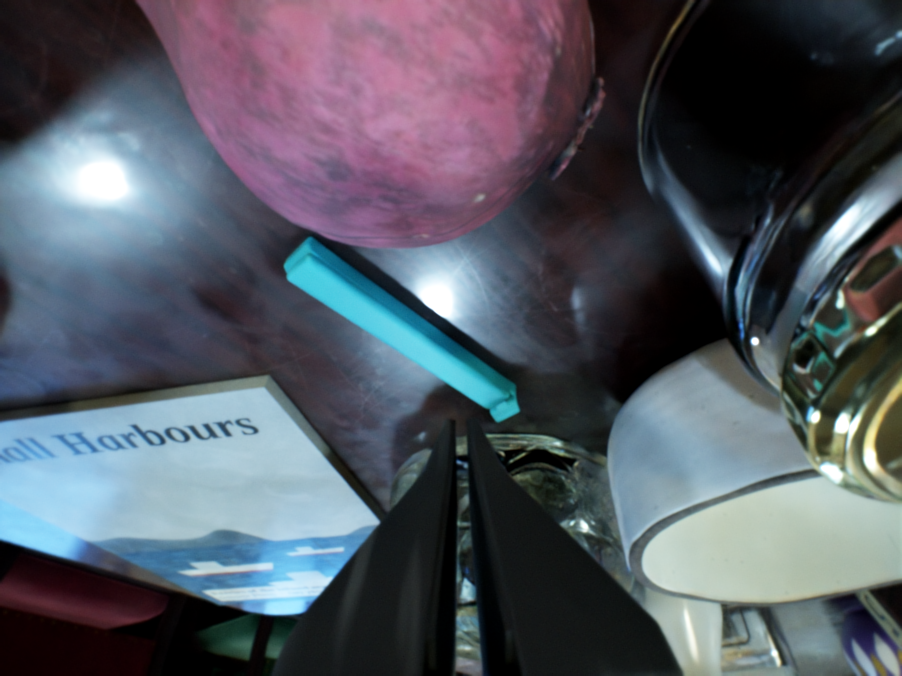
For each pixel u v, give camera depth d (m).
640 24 0.112
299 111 0.058
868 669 0.410
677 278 0.166
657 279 0.167
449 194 0.070
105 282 0.169
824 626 0.495
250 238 0.155
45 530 0.325
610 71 0.119
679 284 0.168
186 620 2.047
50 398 0.218
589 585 0.072
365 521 0.296
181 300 0.175
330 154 0.062
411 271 0.165
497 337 0.188
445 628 0.081
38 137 0.132
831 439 0.064
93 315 0.180
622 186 0.142
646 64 0.118
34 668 1.042
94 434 0.226
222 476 0.255
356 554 0.079
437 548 0.080
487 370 0.197
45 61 0.118
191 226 0.152
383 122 0.058
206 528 0.305
